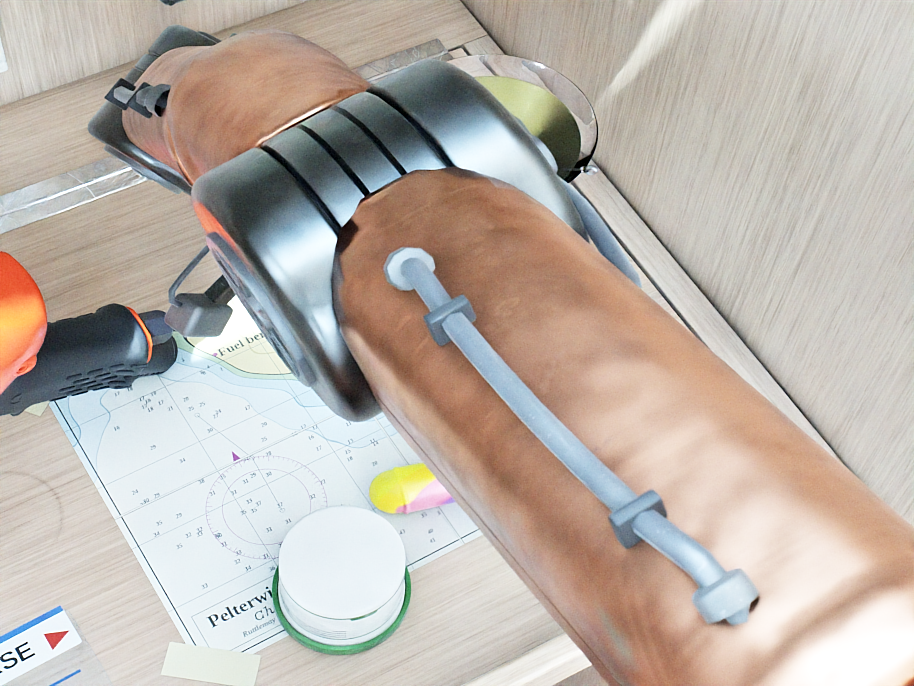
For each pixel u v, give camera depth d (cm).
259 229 49.2
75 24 109.7
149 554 92.2
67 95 113.2
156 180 79.6
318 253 48.8
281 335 50.0
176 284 81.2
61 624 89.2
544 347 43.0
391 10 119.7
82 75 114.0
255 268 49.0
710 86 94.5
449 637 90.0
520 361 42.8
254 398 98.8
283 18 118.7
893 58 78.5
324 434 97.5
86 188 108.1
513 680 86.7
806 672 34.2
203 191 51.3
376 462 96.5
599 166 111.7
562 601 40.2
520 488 40.9
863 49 80.3
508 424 41.8
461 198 48.3
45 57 110.7
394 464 96.5
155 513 93.8
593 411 41.0
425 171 49.6
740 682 34.9
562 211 50.6
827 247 90.4
